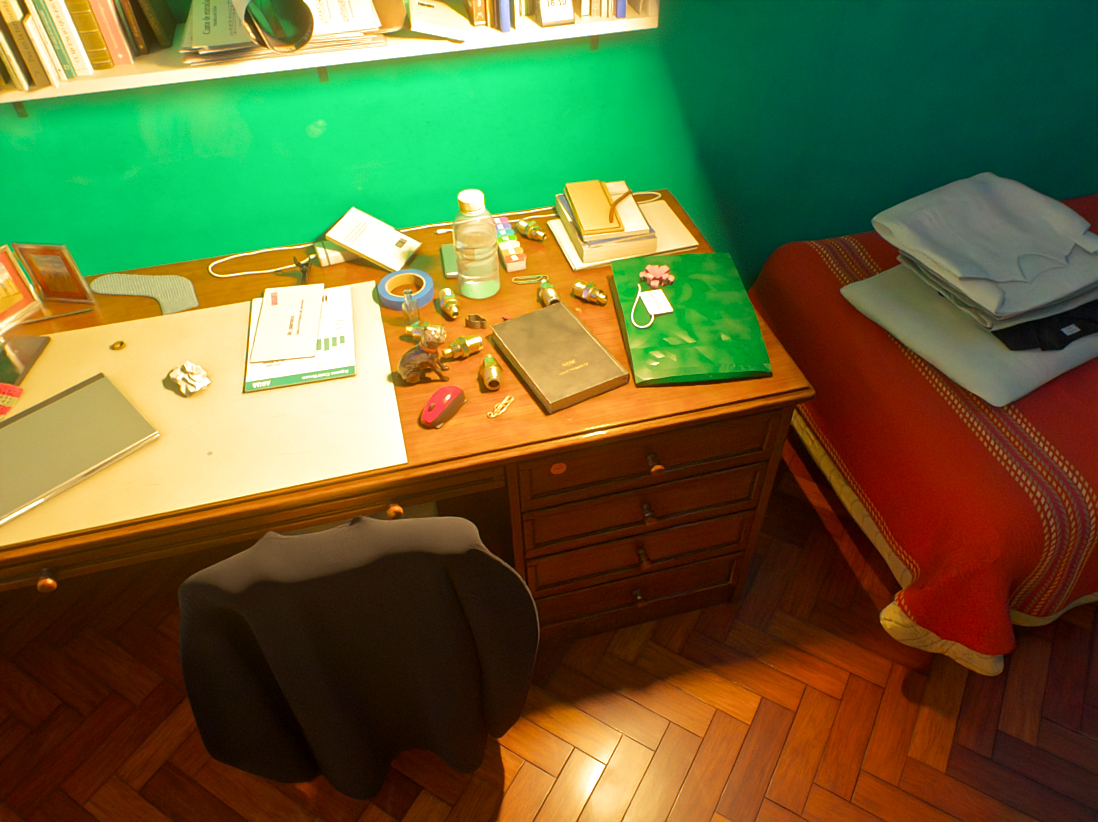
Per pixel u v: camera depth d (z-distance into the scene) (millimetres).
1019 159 2184
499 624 1282
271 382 1442
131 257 1733
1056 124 2131
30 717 1765
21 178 1564
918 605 1562
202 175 1650
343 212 1786
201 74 1306
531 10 1444
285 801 1628
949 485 1536
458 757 1534
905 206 1783
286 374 1457
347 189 1751
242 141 1622
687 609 1910
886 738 1697
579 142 1814
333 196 1754
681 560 1725
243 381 1454
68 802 1635
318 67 1557
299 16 1303
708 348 1442
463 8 1454
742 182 2004
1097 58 2017
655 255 1624
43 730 1744
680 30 1693
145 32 1350
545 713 1750
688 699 1767
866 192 2128
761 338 1464
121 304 1633
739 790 1627
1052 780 1630
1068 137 2174
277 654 1193
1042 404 1637
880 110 1960
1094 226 2106
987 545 1466
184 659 1119
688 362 1427
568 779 1649
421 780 1653
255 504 1265
